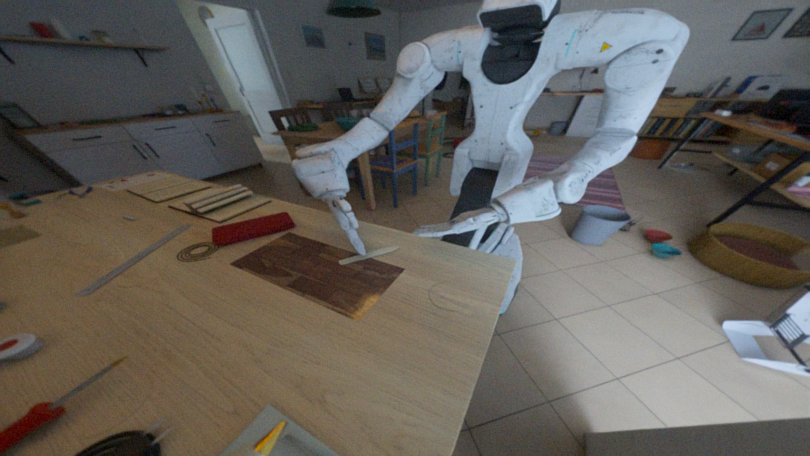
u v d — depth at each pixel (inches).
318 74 150.07
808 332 36.76
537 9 16.30
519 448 29.23
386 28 182.86
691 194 89.77
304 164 19.54
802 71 129.04
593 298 48.70
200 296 17.94
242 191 31.68
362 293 17.90
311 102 146.18
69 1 72.15
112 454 9.76
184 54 96.99
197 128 95.35
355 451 10.31
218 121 98.95
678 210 79.44
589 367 37.21
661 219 74.70
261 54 125.44
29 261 21.87
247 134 111.84
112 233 25.75
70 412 11.71
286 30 125.11
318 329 15.40
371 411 11.54
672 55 15.42
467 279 18.99
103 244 24.01
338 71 161.58
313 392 12.29
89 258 22.10
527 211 18.91
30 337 14.18
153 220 28.05
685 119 150.56
